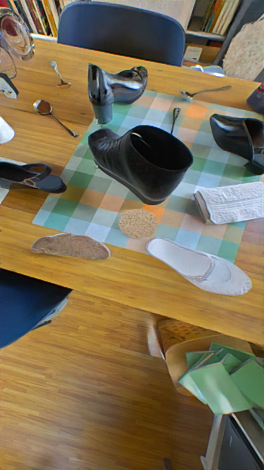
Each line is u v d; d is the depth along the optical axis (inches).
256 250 11.70
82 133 13.95
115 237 11.94
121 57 15.79
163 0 38.06
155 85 15.02
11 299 15.17
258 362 30.73
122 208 12.42
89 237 11.52
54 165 13.30
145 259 11.62
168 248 11.21
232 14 38.56
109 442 32.80
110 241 11.88
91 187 12.82
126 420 33.56
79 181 12.94
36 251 11.12
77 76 15.32
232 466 27.27
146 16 15.35
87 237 11.45
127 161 8.35
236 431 28.56
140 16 15.47
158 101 14.58
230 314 10.80
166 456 32.26
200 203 11.63
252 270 11.40
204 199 11.48
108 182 12.90
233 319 10.73
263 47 29.32
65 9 15.82
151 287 11.21
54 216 12.33
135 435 33.01
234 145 12.38
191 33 42.95
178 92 14.82
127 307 38.21
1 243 11.95
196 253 11.34
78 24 16.87
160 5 38.94
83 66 15.58
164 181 7.94
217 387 22.83
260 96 13.26
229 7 37.57
